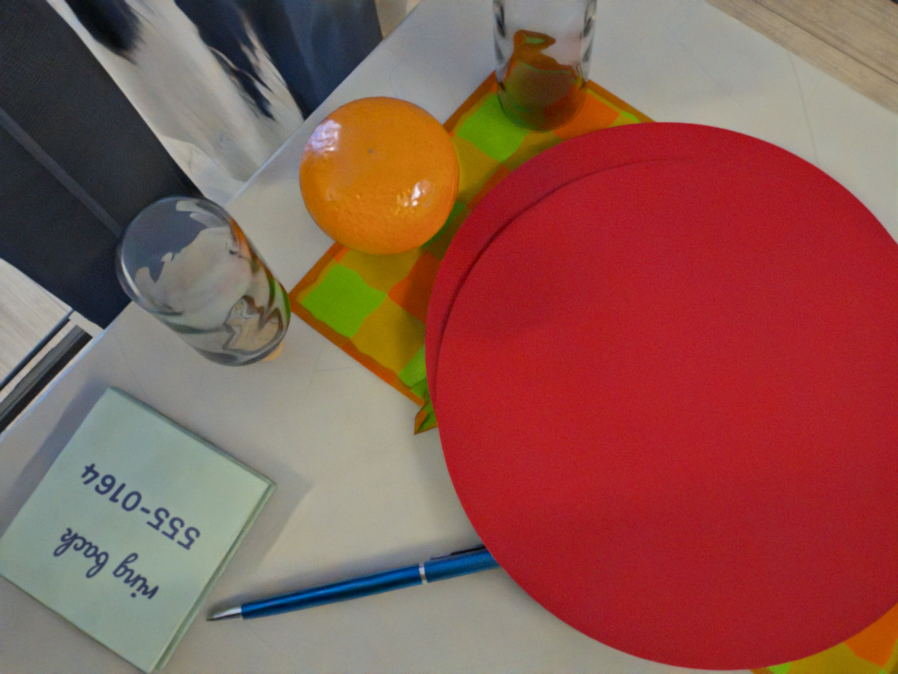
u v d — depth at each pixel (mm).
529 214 362
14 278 1368
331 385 354
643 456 325
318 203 334
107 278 441
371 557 331
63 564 324
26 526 329
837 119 382
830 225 357
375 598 327
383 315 362
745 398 332
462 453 327
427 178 330
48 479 335
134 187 414
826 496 319
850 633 302
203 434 350
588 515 318
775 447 325
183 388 356
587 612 306
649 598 307
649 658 300
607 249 355
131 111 395
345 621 324
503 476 324
